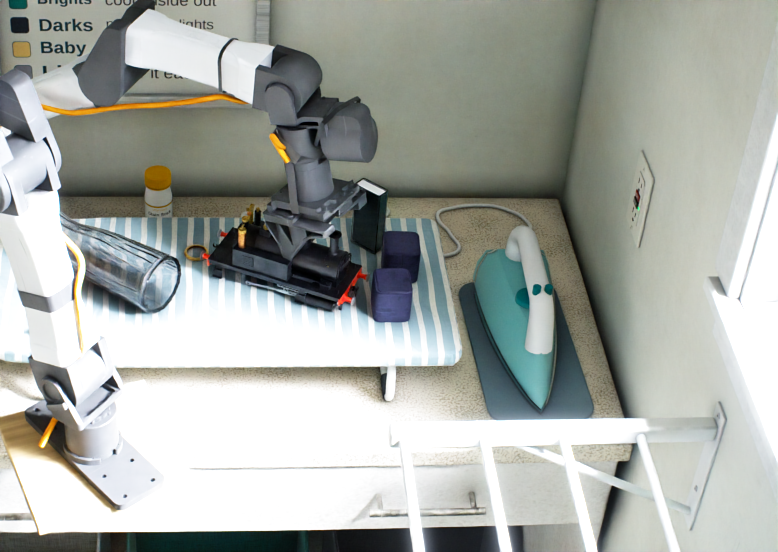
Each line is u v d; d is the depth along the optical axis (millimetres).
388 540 2776
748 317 1572
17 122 1515
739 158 1596
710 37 1687
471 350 2102
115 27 1811
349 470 1959
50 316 1589
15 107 1505
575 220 2336
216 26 2159
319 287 1958
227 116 2271
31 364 1642
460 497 2013
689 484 1764
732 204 1574
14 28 2129
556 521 2063
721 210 1656
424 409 2001
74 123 2254
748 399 1486
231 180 2348
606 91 2146
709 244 1697
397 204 2363
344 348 1919
